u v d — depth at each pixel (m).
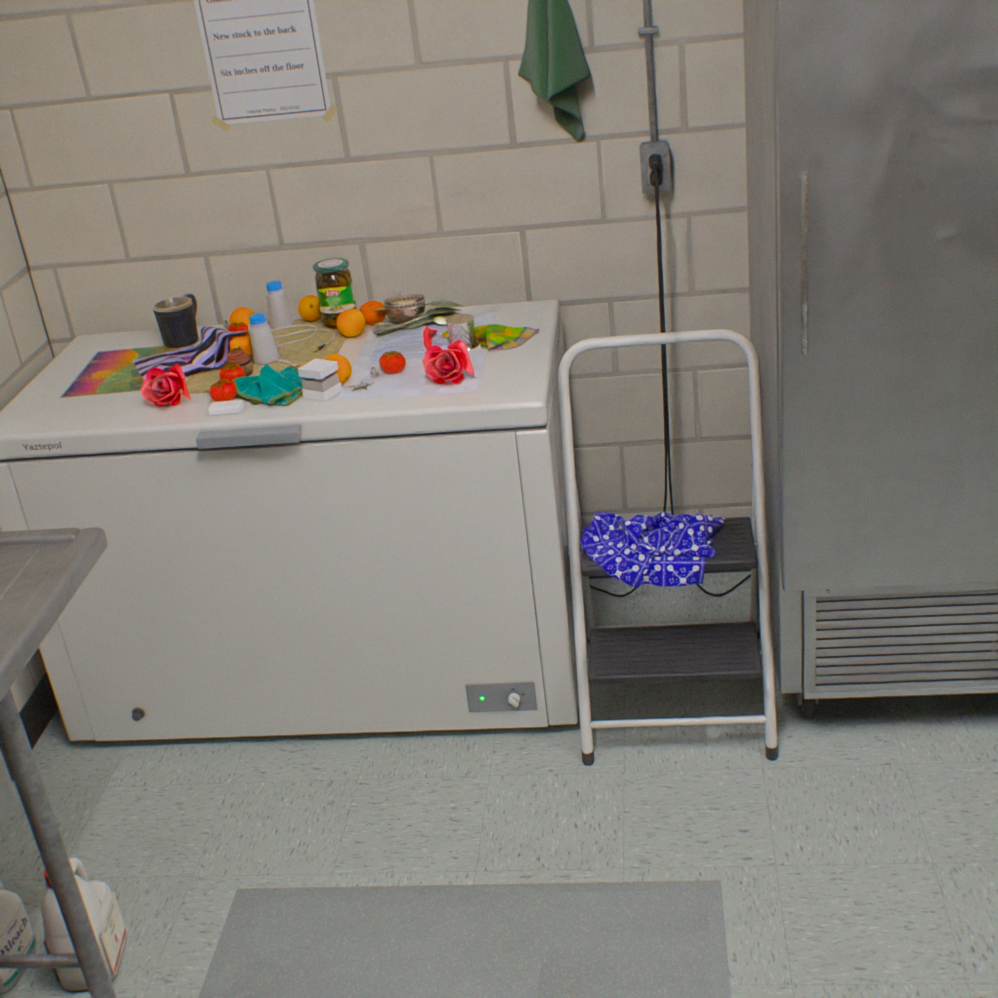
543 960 2.519
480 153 3.207
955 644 2.846
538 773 3.012
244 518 2.915
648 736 3.086
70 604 3.067
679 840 2.771
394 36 3.095
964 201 2.356
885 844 2.696
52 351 3.606
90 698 3.195
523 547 2.886
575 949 2.535
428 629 3.012
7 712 2.103
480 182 3.241
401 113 3.177
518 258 3.324
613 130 3.153
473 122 3.172
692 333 2.848
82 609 3.071
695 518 2.911
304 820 2.957
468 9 3.051
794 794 2.857
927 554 2.699
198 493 2.895
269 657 3.089
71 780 3.178
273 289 3.250
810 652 2.880
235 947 2.635
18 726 2.126
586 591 3.261
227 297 3.443
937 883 2.588
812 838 2.734
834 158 2.341
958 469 2.604
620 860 2.738
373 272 3.375
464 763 3.073
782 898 2.597
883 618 2.907
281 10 3.087
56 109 3.247
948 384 2.522
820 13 2.229
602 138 3.165
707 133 3.136
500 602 2.960
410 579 2.952
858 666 2.895
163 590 3.025
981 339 2.474
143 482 2.894
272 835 2.924
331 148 3.234
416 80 3.138
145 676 3.148
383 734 3.204
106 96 3.223
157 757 3.221
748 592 3.584
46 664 3.158
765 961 2.464
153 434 2.830
